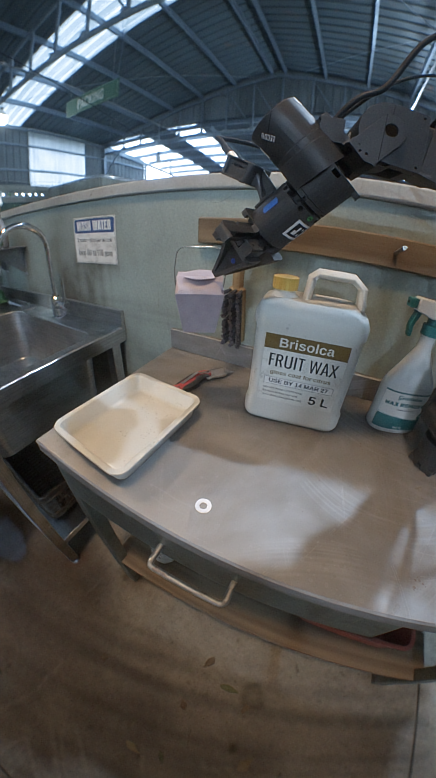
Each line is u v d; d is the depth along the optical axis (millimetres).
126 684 440
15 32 1907
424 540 247
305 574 229
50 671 421
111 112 5296
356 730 307
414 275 412
